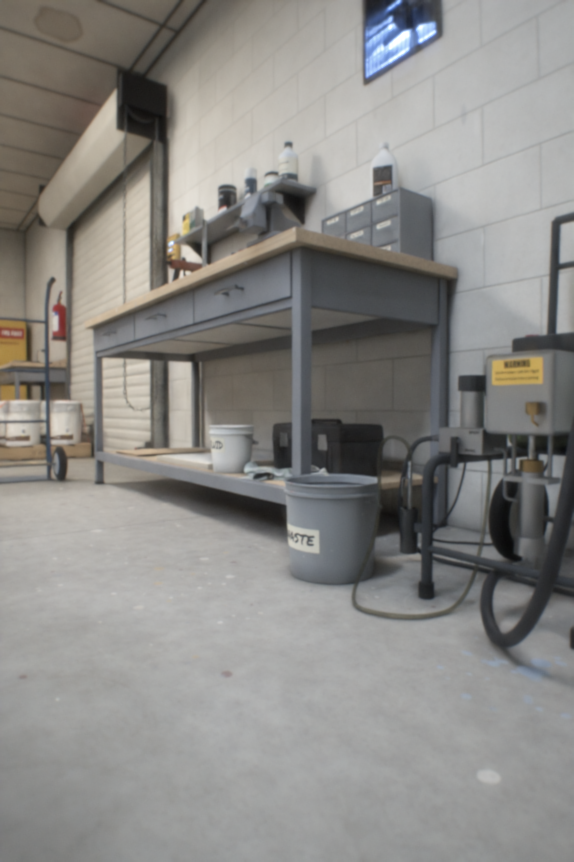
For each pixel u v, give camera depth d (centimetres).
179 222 363.4
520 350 123.2
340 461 179.8
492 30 173.1
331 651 92.5
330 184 240.2
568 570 138.0
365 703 75.6
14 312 767.3
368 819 53.2
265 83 279.0
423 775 59.9
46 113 458.5
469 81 181.1
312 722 70.9
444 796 56.4
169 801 55.7
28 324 762.9
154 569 140.6
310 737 67.5
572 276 155.9
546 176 161.0
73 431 469.1
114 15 341.0
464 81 182.7
